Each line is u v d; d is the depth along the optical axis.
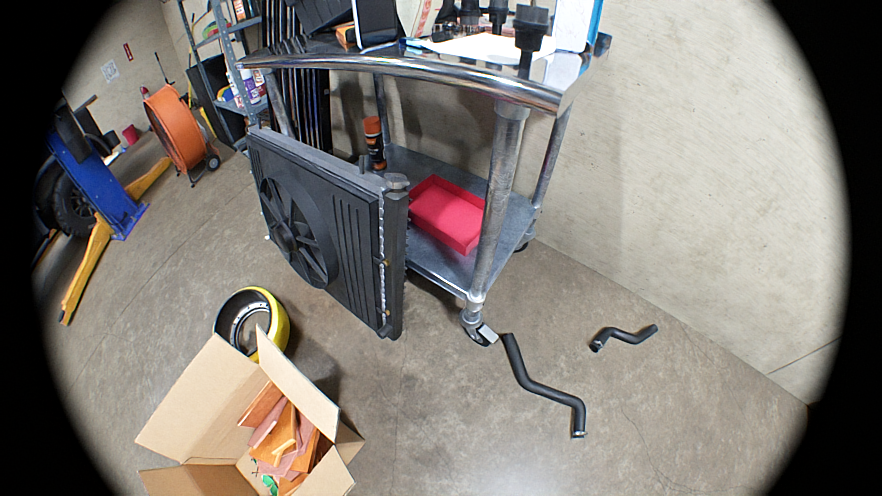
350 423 0.778
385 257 0.678
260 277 1.130
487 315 1.036
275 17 0.837
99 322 0.837
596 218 0.974
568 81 0.248
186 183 1.677
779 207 0.405
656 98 0.548
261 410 0.643
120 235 1.309
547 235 1.203
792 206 0.363
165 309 0.977
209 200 1.504
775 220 0.434
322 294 1.087
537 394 0.819
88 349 0.703
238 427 0.597
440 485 0.654
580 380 0.856
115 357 0.740
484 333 0.860
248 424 0.600
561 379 0.866
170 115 1.166
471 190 1.023
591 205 0.952
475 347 0.958
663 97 0.531
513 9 0.612
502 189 0.429
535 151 0.954
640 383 0.814
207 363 0.497
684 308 0.909
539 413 0.796
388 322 0.872
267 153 0.765
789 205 0.372
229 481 0.496
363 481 0.652
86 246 1.257
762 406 0.579
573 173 0.914
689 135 0.542
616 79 0.592
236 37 1.407
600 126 0.730
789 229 0.398
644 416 0.729
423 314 1.041
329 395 0.834
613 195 0.861
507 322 1.016
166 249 1.233
